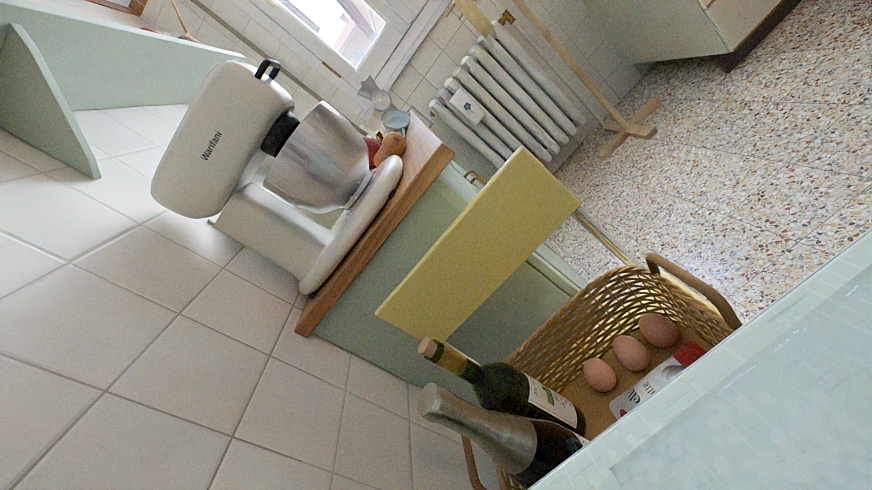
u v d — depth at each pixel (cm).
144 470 35.7
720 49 126.5
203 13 149.0
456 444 71.4
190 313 53.5
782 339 17.3
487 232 53.0
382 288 65.0
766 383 16.8
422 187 55.4
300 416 52.5
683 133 134.6
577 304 53.1
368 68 164.8
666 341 47.5
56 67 61.7
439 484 60.3
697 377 19.3
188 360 47.6
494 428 37.1
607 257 130.1
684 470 17.5
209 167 58.9
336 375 63.9
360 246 58.9
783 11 125.6
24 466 30.6
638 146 151.6
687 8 121.9
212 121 55.9
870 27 99.6
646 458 19.1
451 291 57.2
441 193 58.3
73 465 32.6
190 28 150.8
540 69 159.6
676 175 125.8
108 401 38.2
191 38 116.7
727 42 121.9
